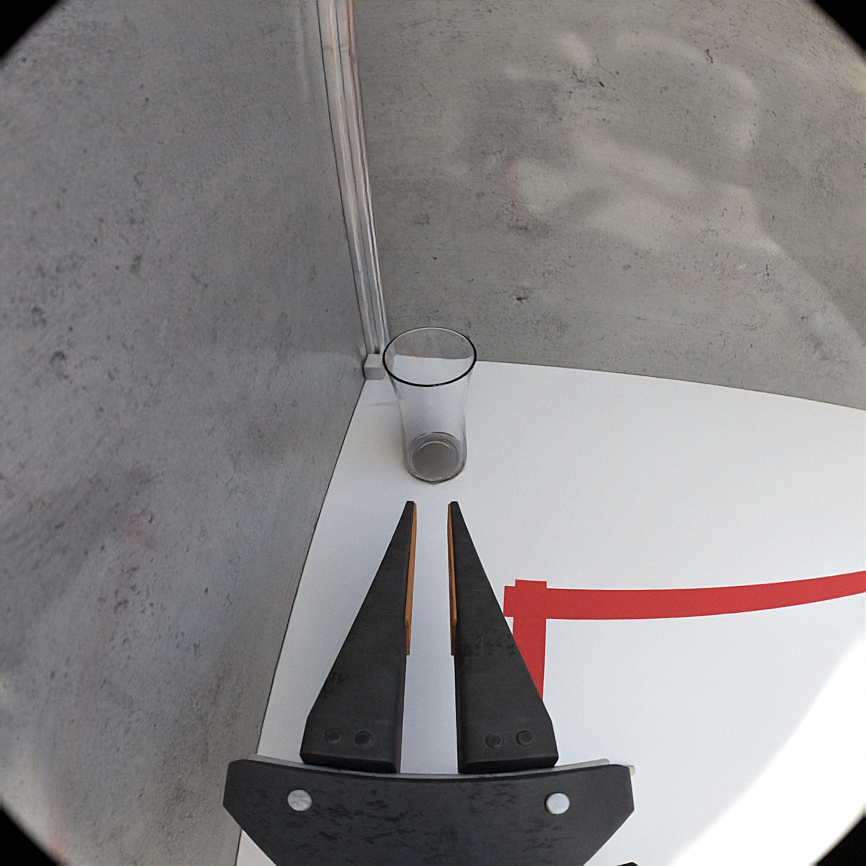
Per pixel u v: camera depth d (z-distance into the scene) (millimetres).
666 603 250
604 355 392
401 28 192
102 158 81
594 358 397
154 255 118
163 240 121
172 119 104
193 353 151
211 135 129
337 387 331
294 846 56
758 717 182
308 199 232
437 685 227
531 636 245
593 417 365
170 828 101
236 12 106
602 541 286
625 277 323
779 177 214
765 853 107
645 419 362
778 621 225
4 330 64
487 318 380
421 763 194
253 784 69
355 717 95
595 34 177
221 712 166
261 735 202
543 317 370
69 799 59
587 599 258
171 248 126
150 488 130
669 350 372
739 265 286
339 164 264
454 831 62
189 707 141
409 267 349
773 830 118
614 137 235
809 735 159
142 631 120
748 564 259
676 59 174
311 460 289
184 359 146
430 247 332
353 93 221
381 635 124
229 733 169
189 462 154
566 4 163
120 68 69
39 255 70
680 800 158
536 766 87
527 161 263
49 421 83
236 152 149
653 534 286
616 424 359
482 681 108
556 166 262
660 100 203
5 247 58
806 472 309
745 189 234
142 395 124
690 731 188
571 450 342
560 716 209
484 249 327
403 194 297
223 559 181
